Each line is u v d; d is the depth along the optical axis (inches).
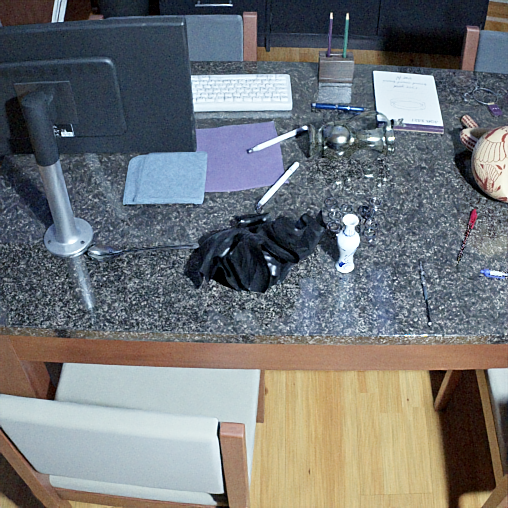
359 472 71.79
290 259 48.31
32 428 40.59
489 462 71.91
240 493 46.50
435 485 70.48
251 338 47.88
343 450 73.52
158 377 57.74
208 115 62.46
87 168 58.17
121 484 51.56
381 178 57.20
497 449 55.31
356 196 55.86
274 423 75.75
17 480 70.67
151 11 131.20
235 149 59.43
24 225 54.06
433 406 76.73
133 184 56.63
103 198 55.85
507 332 47.35
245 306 49.03
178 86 45.97
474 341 47.81
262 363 51.40
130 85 45.90
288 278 50.59
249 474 52.59
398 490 70.29
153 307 48.98
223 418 55.32
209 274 49.17
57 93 45.44
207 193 56.10
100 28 41.94
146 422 39.64
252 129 61.10
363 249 52.31
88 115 47.34
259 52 120.98
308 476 71.62
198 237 53.12
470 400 77.06
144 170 57.48
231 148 59.52
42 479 50.14
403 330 47.63
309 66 67.44
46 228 53.82
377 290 49.86
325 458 72.95
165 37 42.59
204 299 49.42
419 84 65.05
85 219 54.39
